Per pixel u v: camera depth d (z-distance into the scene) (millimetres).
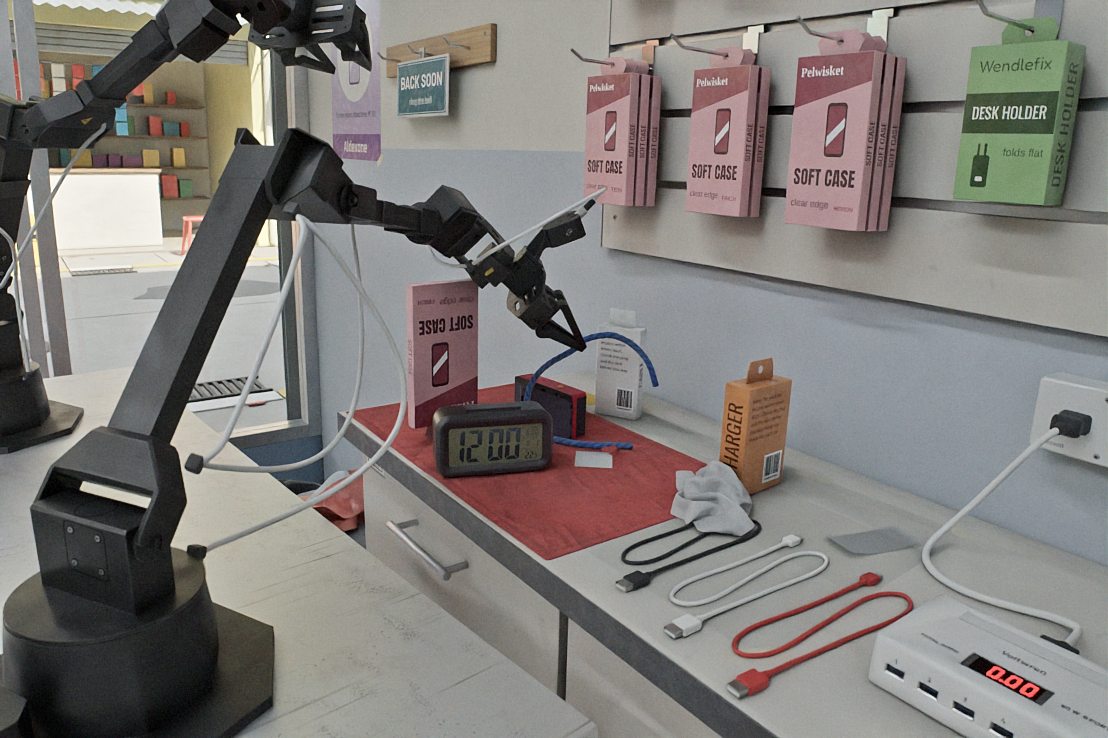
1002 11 724
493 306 1587
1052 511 759
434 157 1718
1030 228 729
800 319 983
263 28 853
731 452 849
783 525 792
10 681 468
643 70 1096
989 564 719
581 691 726
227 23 810
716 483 808
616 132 1083
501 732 506
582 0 1251
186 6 803
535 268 952
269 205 589
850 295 920
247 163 591
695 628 604
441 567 868
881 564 717
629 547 731
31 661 451
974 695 482
